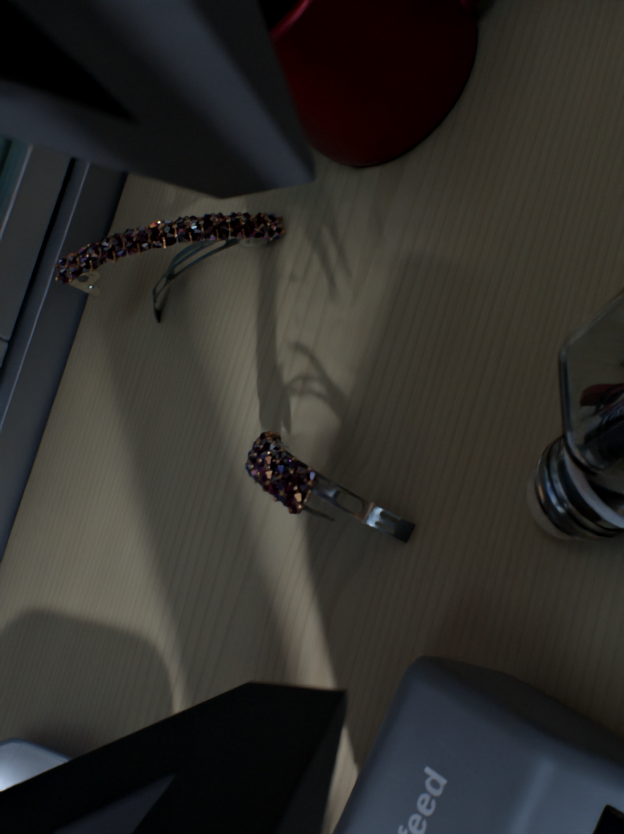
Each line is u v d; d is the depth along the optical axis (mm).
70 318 504
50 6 59
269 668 355
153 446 435
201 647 380
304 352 392
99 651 417
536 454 312
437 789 238
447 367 345
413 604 324
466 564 316
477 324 342
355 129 373
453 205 366
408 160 388
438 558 323
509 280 339
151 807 71
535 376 321
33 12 60
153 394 446
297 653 349
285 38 333
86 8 60
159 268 473
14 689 446
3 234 486
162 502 420
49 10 60
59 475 474
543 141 348
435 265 362
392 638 325
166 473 424
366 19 341
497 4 382
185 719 87
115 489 443
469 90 378
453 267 357
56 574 452
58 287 498
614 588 282
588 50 347
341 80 352
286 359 398
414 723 247
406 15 350
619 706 271
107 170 512
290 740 80
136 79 69
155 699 387
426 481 336
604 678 276
